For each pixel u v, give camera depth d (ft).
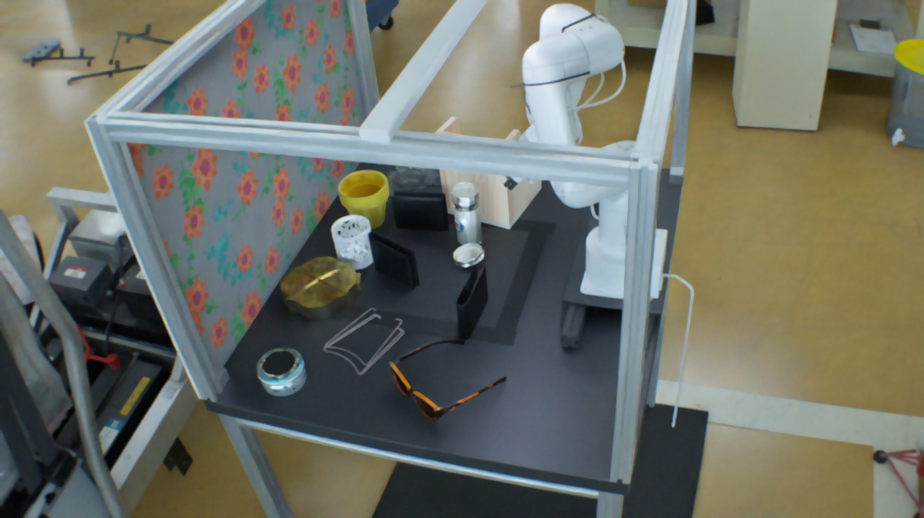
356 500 7.030
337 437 4.408
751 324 8.286
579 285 4.927
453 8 3.818
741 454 7.057
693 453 7.096
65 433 6.101
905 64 9.948
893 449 6.871
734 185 10.160
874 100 11.599
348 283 5.090
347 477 7.229
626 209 4.503
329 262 5.259
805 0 9.811
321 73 5.544
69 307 6.811
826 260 8.939
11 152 12.479
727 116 11.449
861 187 9.944
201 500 7.098
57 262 7.100
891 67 11.128
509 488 6.993
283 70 5.040
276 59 4.936
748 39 10.330
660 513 6.653
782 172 10.308
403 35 14.297
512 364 4.641
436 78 12.915
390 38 14.244
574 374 4.545
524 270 5.251
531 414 4.352
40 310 6.948
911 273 8.642
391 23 14.381
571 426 4.267
